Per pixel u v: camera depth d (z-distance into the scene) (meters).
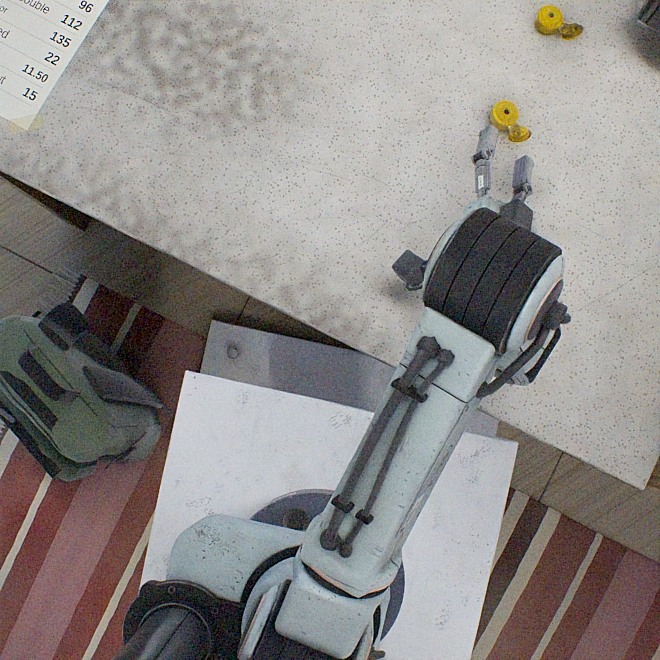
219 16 0.953
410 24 0.952
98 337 1.685
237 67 0.948
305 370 1.667
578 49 0.950
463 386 0.523
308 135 0.943
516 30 0.951
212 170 0.940
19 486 1.665
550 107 0.945
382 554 0.563
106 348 1.604
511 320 0.499
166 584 0.743
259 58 0.949
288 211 0.937
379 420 0.540
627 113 0.945
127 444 1.446
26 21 0.952
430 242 0.935
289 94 0.946
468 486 0.939
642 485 0.917
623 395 0.924
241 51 0.949
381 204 0.938
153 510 1.661
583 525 1.664
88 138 0.943
